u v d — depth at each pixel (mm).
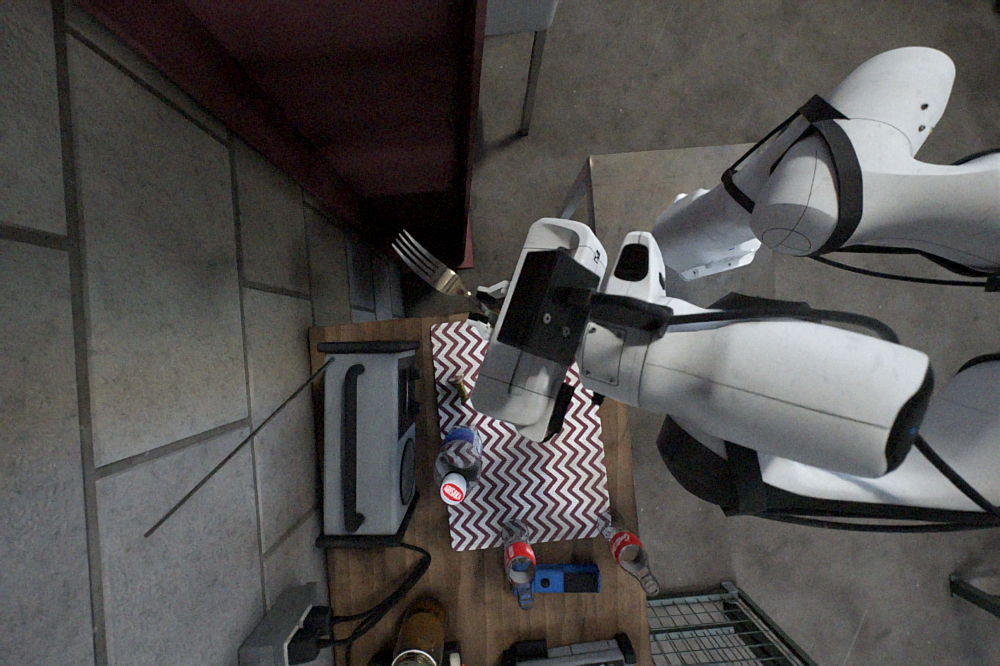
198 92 434
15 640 243
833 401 174
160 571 349
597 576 628
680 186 746
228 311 475
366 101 621
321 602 640
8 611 241
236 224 511
